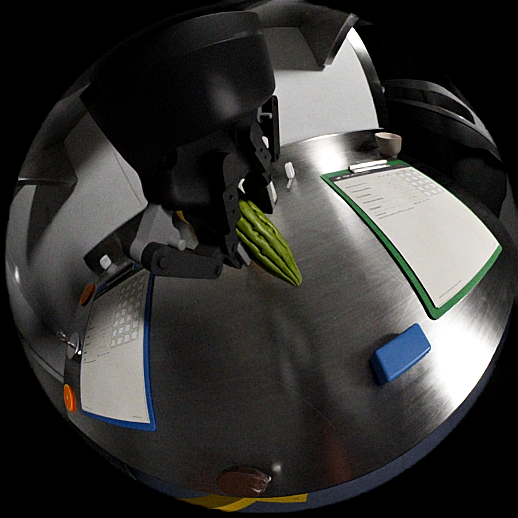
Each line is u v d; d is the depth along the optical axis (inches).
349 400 4.11
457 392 1.98
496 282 3.13
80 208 14.18
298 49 9.59
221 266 4.70
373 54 73.50
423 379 3.36
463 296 4.19
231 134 3.29
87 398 5.00
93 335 9.09
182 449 3.63
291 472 2.61
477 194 11.81
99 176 13.26
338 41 6.15
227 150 3.40
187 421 4.66
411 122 14.78
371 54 75.43
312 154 16.60
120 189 15.11
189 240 13.29
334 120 15.55
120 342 8.06
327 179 13.40
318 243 9.21
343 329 5.94
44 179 6.32
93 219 15.69
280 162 16.63
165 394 5.65
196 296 9.19
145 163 2.09
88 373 6.58
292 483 2.17
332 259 8.26
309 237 9.70
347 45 8.50
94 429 3.20
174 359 6.88
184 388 5.79
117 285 12.43
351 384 4.48
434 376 3.17
